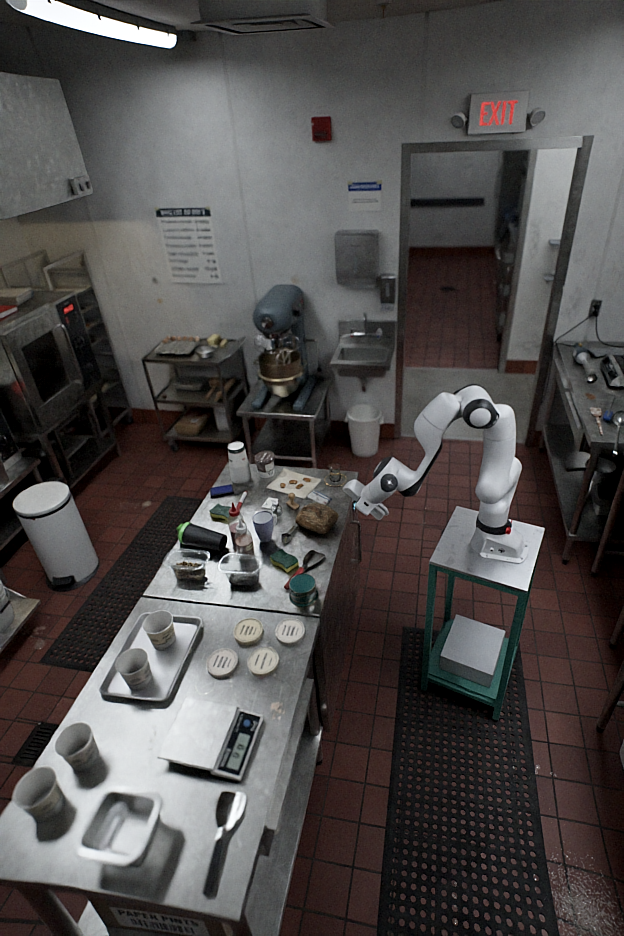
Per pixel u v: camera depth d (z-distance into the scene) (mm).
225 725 1584
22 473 3573
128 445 4763
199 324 4397
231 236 3945
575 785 2310
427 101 3264
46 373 3804
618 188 3330
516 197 8169
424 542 3569
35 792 1472
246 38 3263
